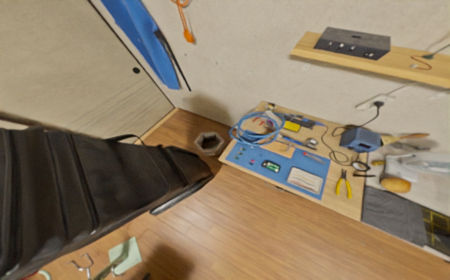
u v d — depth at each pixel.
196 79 0.850
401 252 0.912
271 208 1.054
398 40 0.318
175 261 0.888
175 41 0.622
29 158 0.188
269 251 0.915
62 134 0.245
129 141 1.301
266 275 0.852
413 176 0.507
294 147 0.596
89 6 0.609
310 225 0.995
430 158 0.424
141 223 1.001
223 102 0.987
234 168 1.229
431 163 0.428
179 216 1.025
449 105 0.399
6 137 0.186
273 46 0.454
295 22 0.368
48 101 0.672
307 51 0.309
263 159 0.565
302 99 0.626
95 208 0.197
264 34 0.431
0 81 0.527
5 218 0.135
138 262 0.881
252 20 0.408
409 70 0.266
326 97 0.558
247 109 0.933
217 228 0.985
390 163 0.536
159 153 0.483
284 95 0.651
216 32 0.494
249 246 0.929
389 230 0.430
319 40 0.292
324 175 0.529
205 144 1.350
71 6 0.568
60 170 0.204
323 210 1.047
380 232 0.972
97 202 0.209
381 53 0.269
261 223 1.001
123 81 0.927
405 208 0.463
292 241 0.944
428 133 0.515
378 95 0.451
